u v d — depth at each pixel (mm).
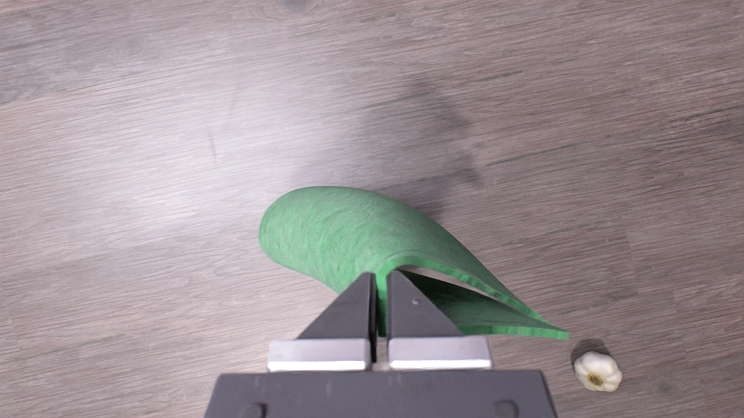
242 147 557
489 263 568
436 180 564
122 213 556
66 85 550
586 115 565
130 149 554
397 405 130
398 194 563
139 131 554
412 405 129
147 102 553
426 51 559
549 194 567
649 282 574
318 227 306
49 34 548
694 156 570
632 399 578
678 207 571
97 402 563
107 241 557
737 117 570
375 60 558
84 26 549
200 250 560
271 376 140
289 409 130
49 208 554
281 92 556
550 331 239
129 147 554
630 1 562
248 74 555
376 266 205
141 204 557
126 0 549
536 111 564
